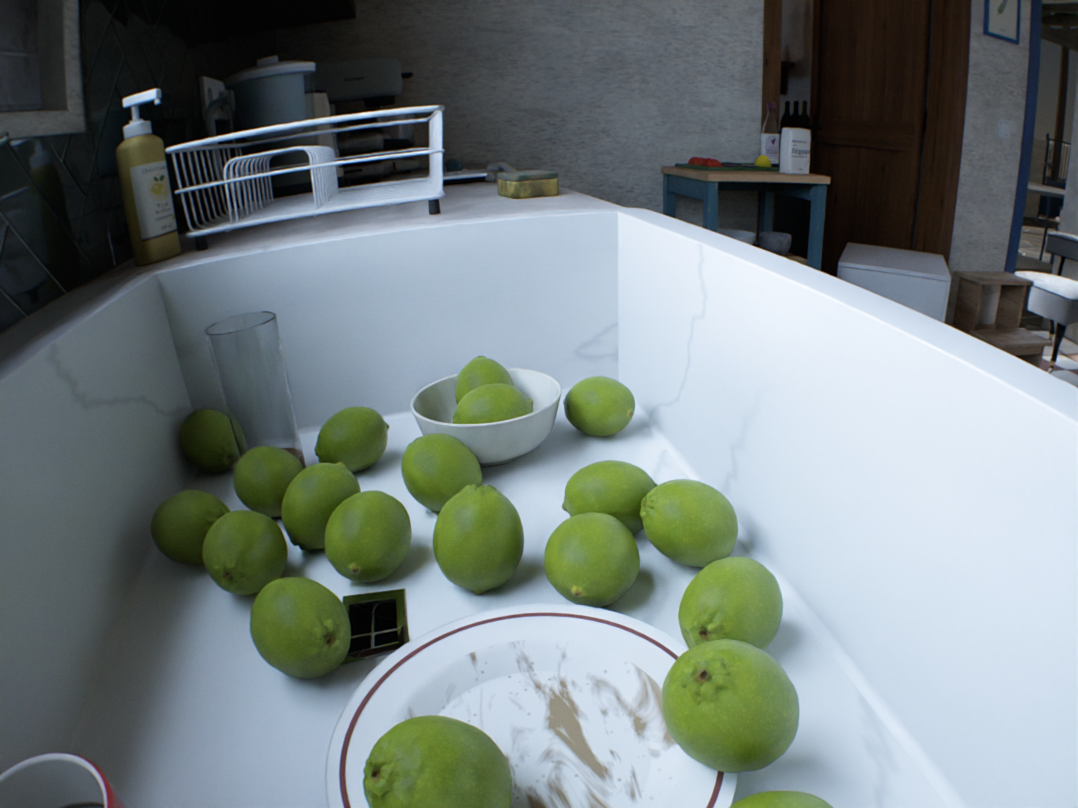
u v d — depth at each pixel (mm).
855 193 3036
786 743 277
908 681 333
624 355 742
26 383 327
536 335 723
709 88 2069
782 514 448
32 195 448
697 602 365
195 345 610
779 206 3489
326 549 444
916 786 310
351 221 737
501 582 444
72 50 489
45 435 348
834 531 388
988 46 2219
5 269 413
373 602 447
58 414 367
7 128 393
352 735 323
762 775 324
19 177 420
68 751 308
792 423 417
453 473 515
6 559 288
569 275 701
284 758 328
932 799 302
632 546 426
